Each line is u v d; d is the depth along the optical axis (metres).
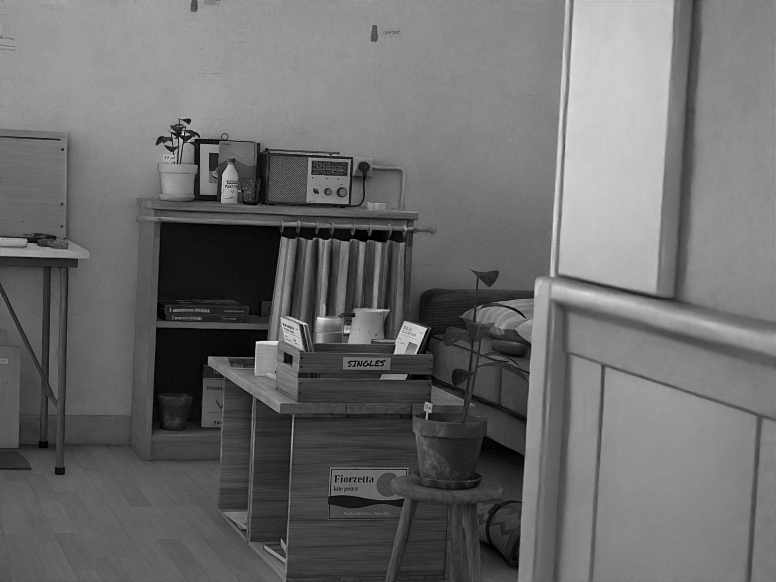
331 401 4.620
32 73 6.365
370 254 6.357
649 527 1.062
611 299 1.092
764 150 0.972
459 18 6.758
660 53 1.070
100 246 6.479
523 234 6.896
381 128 6.715
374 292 6.331
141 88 6.470
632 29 1.108
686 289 1.056
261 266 6.613
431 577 4.748
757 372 0.936
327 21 6.627
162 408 6.361
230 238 6.574
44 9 6.358
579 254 1.177
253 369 5.193
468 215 6.832
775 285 0.957
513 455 6.750
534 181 6.890
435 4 6.729
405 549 4.721
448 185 6.802
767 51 0.972
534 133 6.874
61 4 6.372
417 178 6.767
